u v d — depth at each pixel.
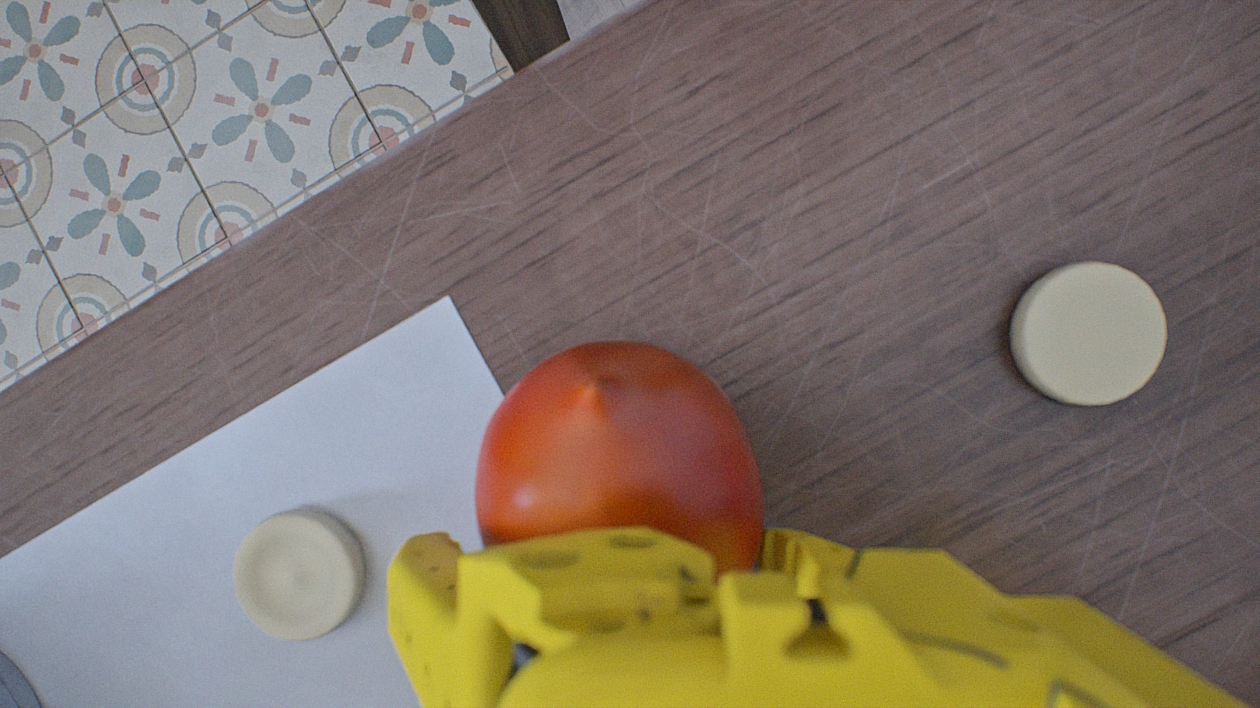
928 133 0.172
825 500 0.177
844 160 0.173
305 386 0.186
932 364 0.174
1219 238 0.167
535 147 0.179
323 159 0.758
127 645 0.192
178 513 0.190
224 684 0.190
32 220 0.786
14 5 0.779
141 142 0.773
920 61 0.171
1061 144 0.169
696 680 0.050
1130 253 0.169
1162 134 0.168
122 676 0.193
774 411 0.177
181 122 0.768
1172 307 0.169
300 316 0.185
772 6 0.173
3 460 0.193
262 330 0.186
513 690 0.052
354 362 0.184
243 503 0.188
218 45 0.762
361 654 0.187
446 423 0.183
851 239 0.174
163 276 0.777
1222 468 0.169
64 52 0.776
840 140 0.173
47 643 0.194
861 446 0.176
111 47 0.772
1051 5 0.168
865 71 0.172
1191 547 0.170
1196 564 0.170
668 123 0.176
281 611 0.181
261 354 0.187
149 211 0.775
